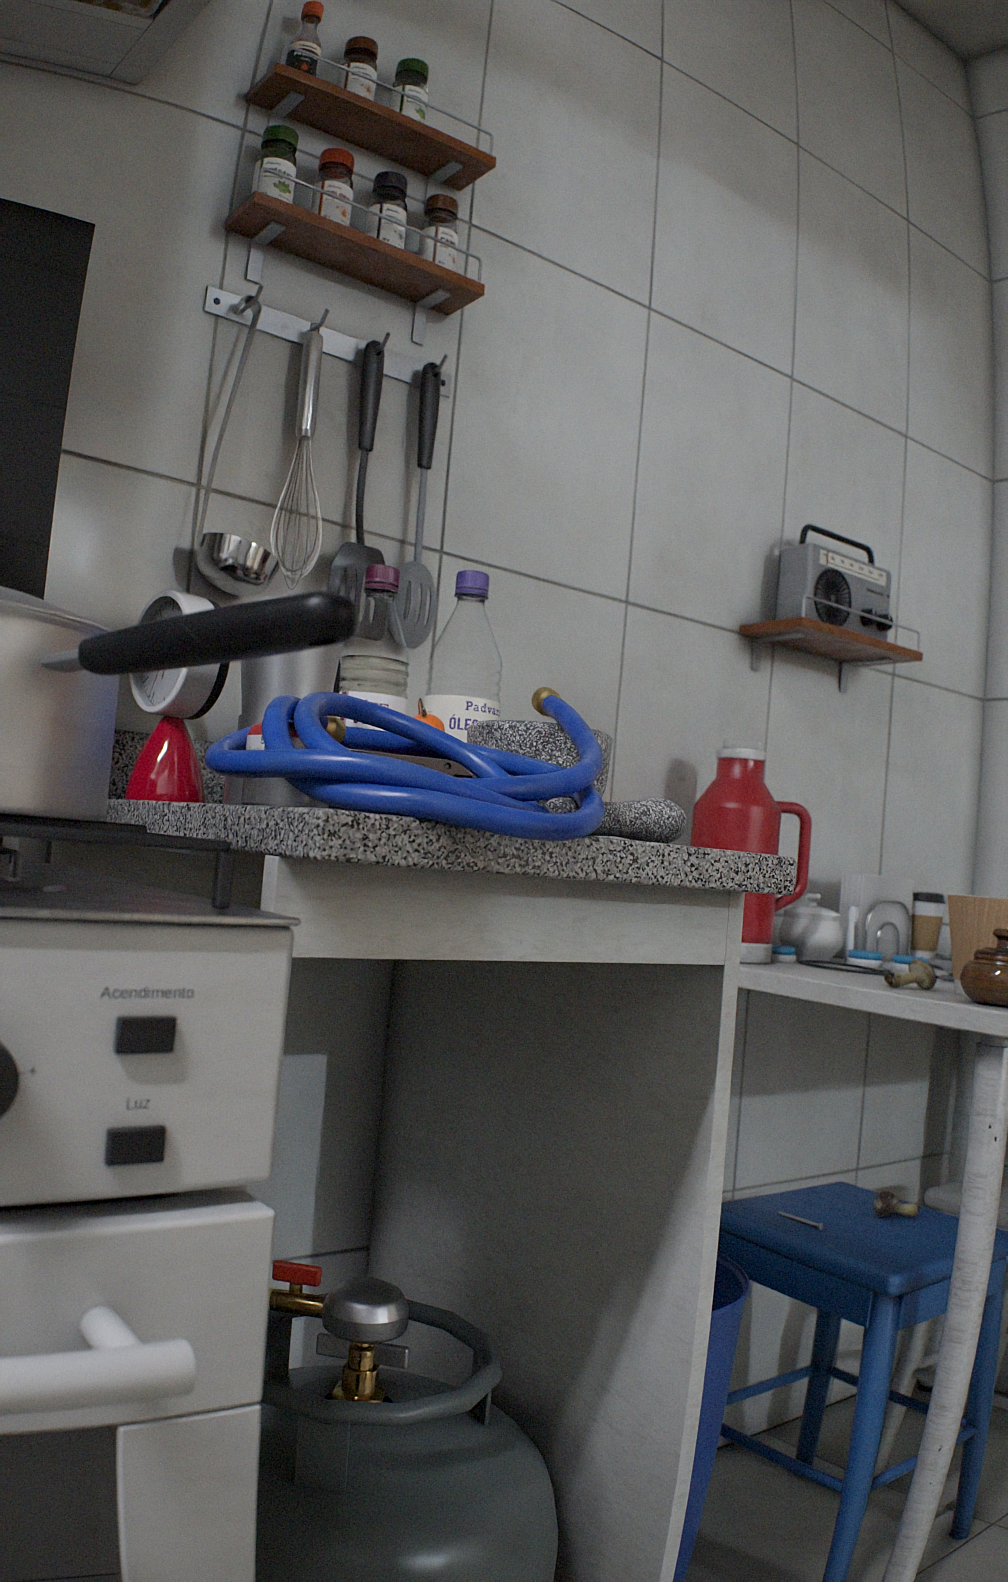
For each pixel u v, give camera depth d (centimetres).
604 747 96.7
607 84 149.7
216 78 116.6
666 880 80.2
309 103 118.7
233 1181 52.5
